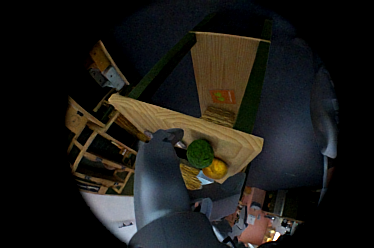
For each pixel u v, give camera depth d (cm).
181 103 174.2
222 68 64.3
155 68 41.7
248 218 477.5
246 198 612.3
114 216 404.5
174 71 125.1
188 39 50.3
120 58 137.6
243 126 27.6
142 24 88.9
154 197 7.4
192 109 176.3
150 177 8.3
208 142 28.2
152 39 99.6
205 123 25.4
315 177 205.7
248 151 23.6
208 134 24.4
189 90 142.4
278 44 67.8
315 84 37.4
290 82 85.4
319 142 31.4
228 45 52.4
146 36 98.7
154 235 5.1
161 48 105.2
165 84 150.4
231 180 13.1
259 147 21.9
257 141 22.5
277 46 69.1
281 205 332.2
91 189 169.0
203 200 10.0
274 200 396.7
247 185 578.9
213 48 56.4
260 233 452.0
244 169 192.0
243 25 67.1
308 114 101.4
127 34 102.4
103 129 133.3
